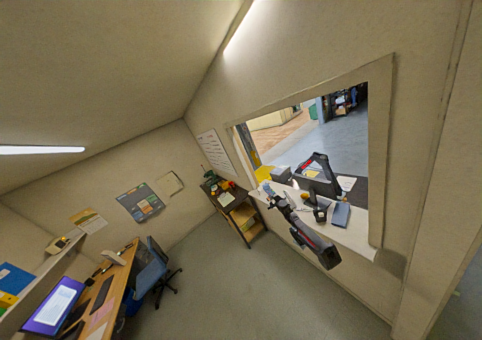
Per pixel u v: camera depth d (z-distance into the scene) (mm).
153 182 2488
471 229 358
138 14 404
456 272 440
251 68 713
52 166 1529
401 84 362
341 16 377
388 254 686
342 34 395
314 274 1454
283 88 634
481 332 852
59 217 1929
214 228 2795
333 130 4411
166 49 604
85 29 374
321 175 1494
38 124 678
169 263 2498
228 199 1934
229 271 1883
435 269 482
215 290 1748
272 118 8488
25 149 798
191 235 2922
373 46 363
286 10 465
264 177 2031
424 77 329
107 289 1626
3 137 644
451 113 286
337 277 1257
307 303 1290
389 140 443
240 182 1990
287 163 3838
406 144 417
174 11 450
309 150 3938
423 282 545
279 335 1195
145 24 444
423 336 711
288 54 536
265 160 4708
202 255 2327
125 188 2281
